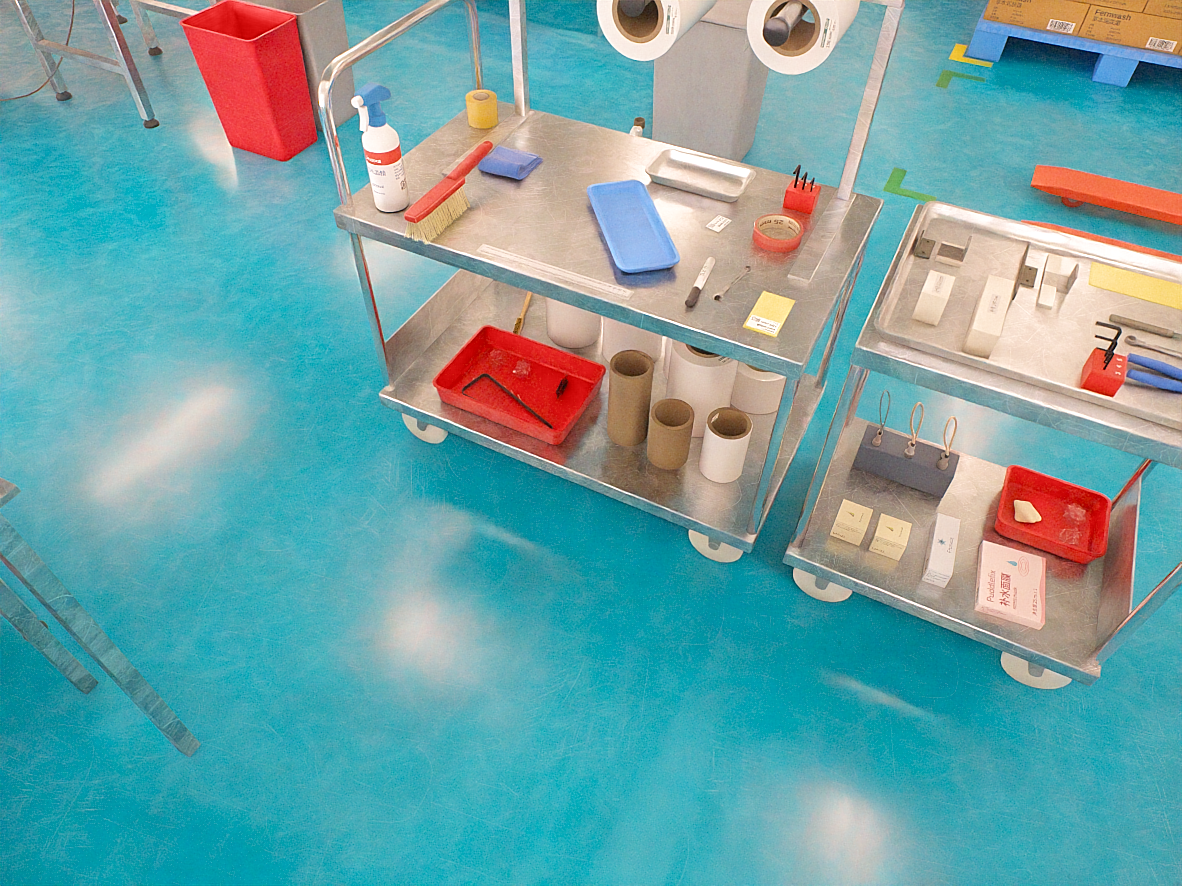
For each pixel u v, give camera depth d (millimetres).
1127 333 1280
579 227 1570
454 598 1830
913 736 1631
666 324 1399
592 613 1809
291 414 2202
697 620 1800
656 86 2915
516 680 1702
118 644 1748
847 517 1676
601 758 1596
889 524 1665
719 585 1859
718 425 1784
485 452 2118
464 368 2021
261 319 2462
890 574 1647
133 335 2408
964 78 3585
